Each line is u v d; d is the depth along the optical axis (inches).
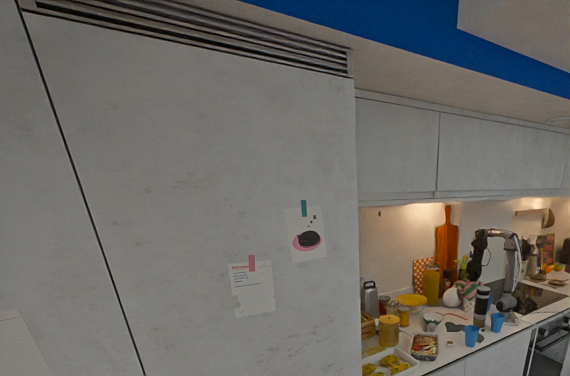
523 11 29.60
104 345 25.67
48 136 20.45
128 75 21.69
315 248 33.86
